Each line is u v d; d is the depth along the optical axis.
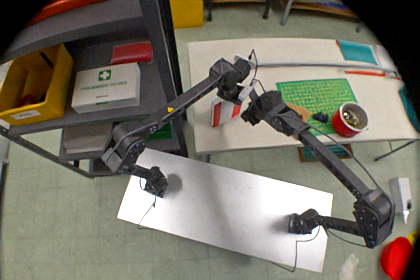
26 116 0.829
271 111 0.679
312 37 2.125
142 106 0.890
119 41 1.005
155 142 1.301
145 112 0.881
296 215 0.888
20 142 0.987
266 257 0.975
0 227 1.696
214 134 1.037
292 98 1.072
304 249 0.976
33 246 1.643
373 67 1.109
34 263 1.604
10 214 1.726
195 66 1.154
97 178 1.781
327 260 1.526
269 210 1.033
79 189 1.762
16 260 1.613
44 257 1.616
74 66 0.976
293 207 1.032
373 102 1.057
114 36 0.979
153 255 1.596
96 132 1.263
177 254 1.592
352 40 2.117
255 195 1.056
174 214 1.047
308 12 2.249
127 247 1.619
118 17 0.455
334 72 1.116
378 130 1.010
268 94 0.689
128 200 1.076
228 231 1.015
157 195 1.010
